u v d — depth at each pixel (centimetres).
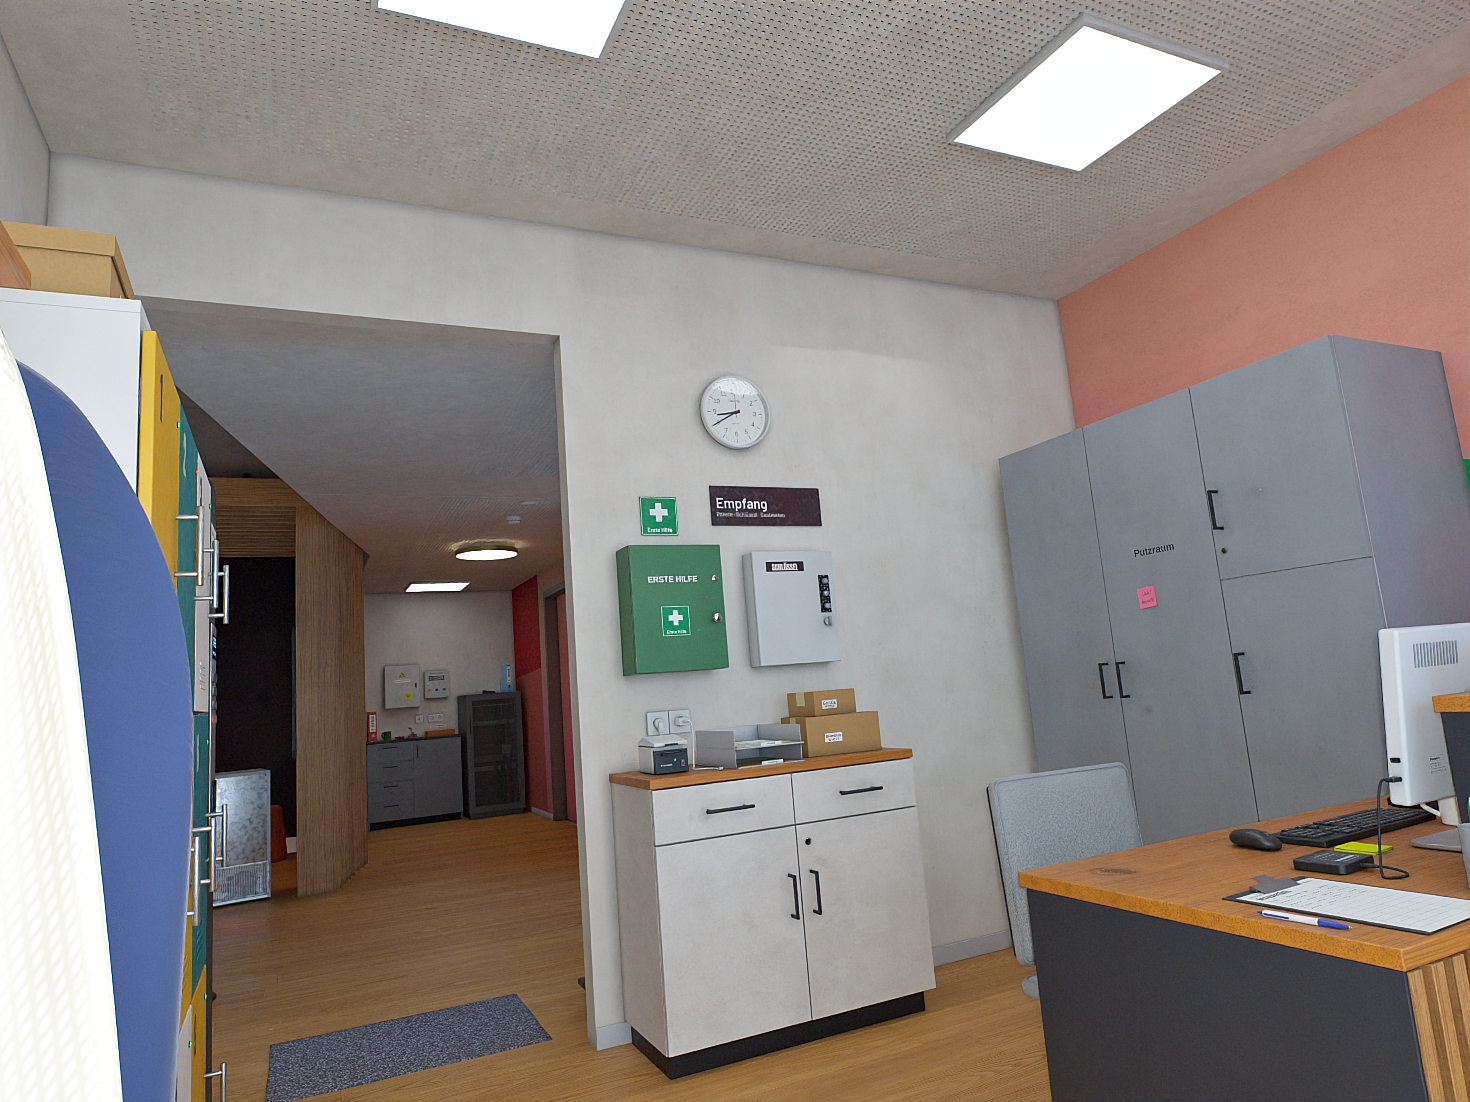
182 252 295.6
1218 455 316.6
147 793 63.8
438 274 330.5
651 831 287.5
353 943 479.2
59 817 49.1
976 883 382.8
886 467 400.7
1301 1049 136.9
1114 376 433.3
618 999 312.7
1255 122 321.0
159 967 63.1
